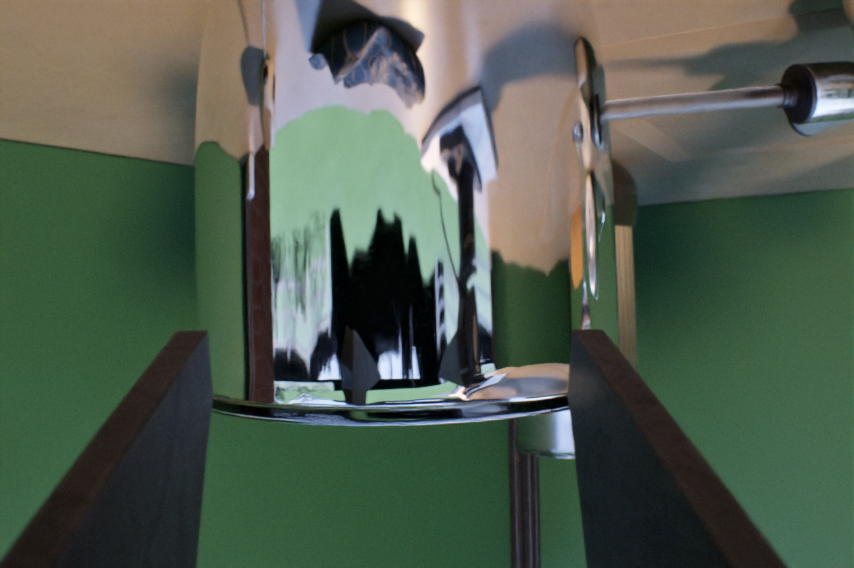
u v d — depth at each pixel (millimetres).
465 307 142
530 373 146
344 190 142
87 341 467
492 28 146
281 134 146
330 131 142
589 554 95
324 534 653
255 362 149
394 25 142
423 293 140
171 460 85
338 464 676
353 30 142
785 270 809
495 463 931
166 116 400
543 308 148
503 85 146
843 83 242
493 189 144
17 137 419
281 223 146
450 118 142
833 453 775
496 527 926
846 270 772
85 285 468
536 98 150
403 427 766
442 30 143
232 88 154
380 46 142
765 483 815
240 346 152
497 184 144
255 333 149
